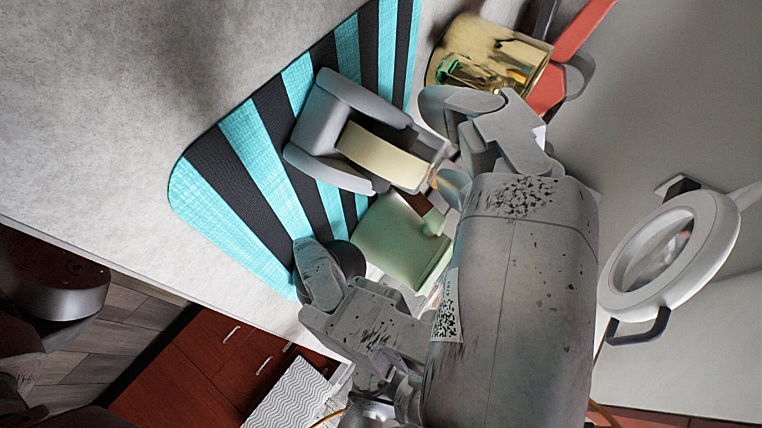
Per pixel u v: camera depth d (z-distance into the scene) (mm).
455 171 202
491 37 275
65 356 1285
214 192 164
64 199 109
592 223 89
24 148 93
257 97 153
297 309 392
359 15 181
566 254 78
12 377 289
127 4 94
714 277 682
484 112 132
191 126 134
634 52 484
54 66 89
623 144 595
